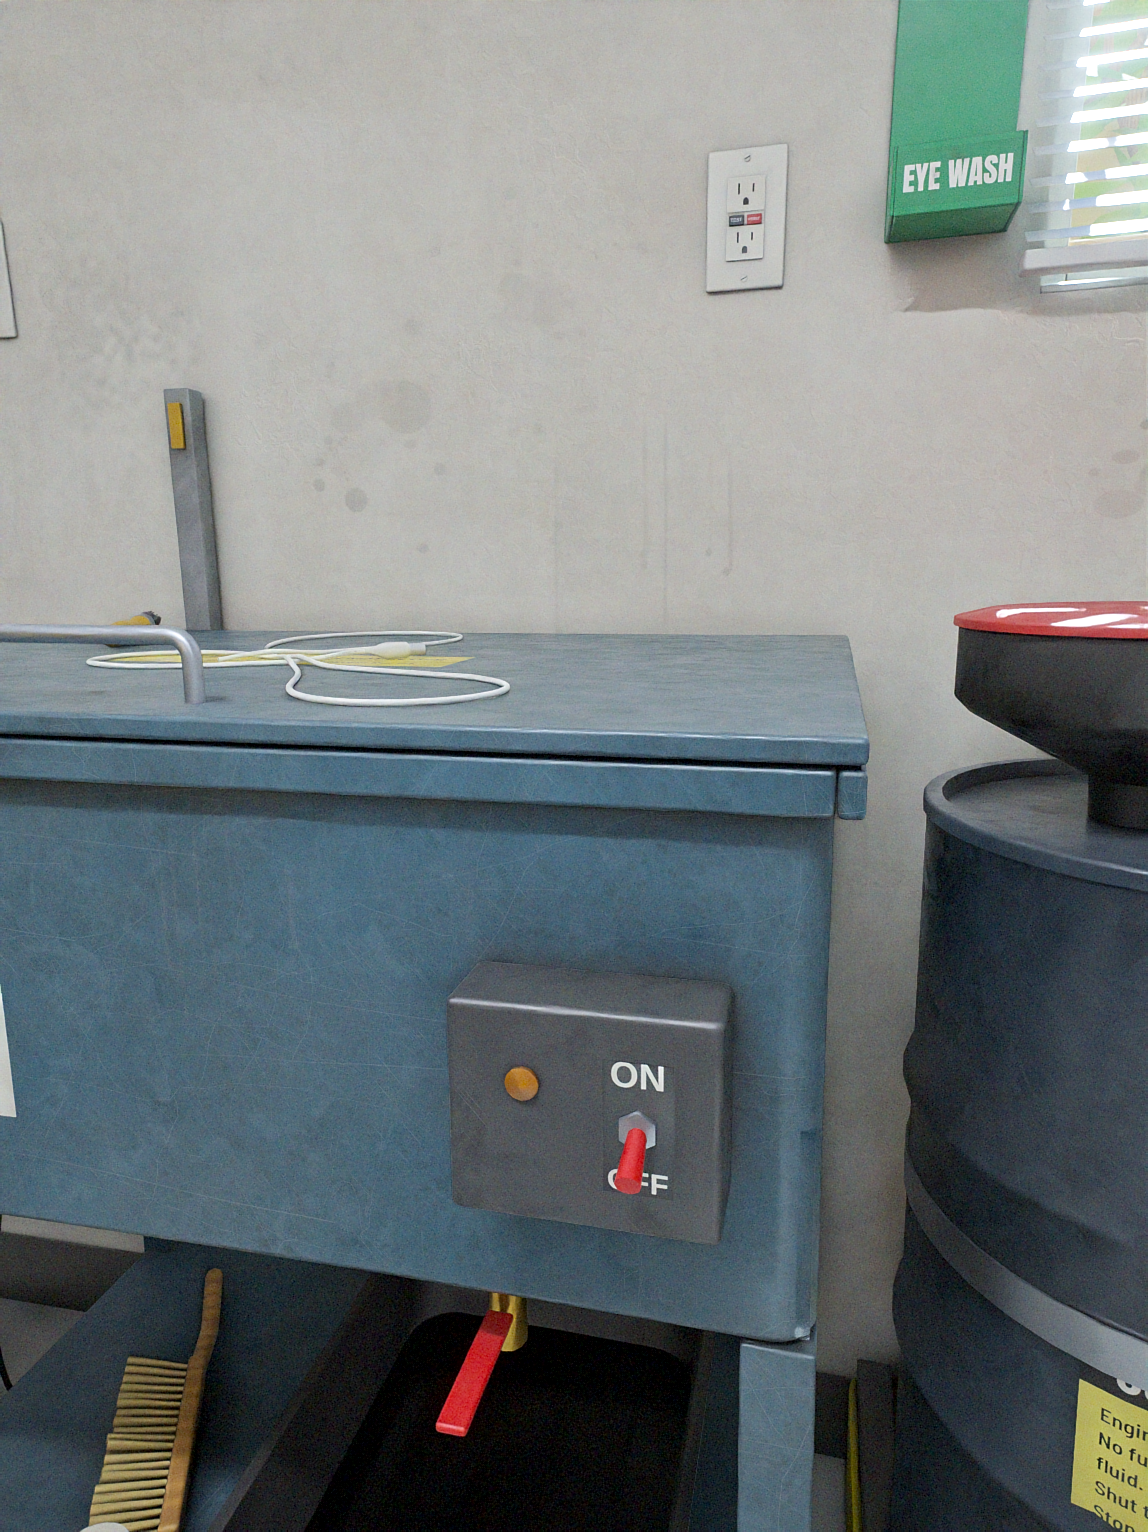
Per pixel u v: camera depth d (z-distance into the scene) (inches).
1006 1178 25.56
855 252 35.25
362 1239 20.38
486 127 37.39
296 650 29.78
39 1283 53.98
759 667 25.80
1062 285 34.02
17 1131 22.00
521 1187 17.17
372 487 41.15
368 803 18.44
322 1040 19.69
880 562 37.00
